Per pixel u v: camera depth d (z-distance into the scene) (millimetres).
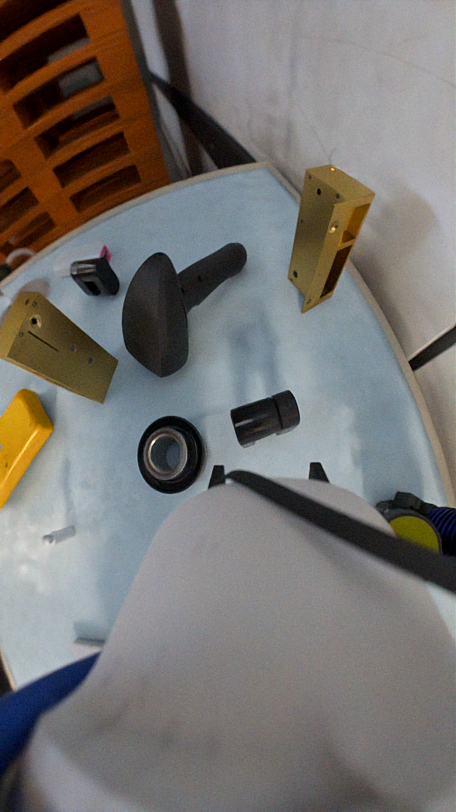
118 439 193
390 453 168
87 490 185
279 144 256
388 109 91
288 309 206
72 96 470
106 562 169
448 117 58
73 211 765
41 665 144
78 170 734
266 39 129
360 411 179
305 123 183
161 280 133
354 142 142
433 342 170
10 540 180
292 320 203
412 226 137
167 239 247
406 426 172
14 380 225
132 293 144
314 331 199
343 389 184
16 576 170
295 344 197
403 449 168
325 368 190
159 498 178
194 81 425
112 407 200
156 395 199
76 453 194
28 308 103
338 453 173
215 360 201
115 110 614
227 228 241
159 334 149
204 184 274
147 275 134
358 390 183
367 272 220
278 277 216
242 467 178
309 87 140
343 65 91
